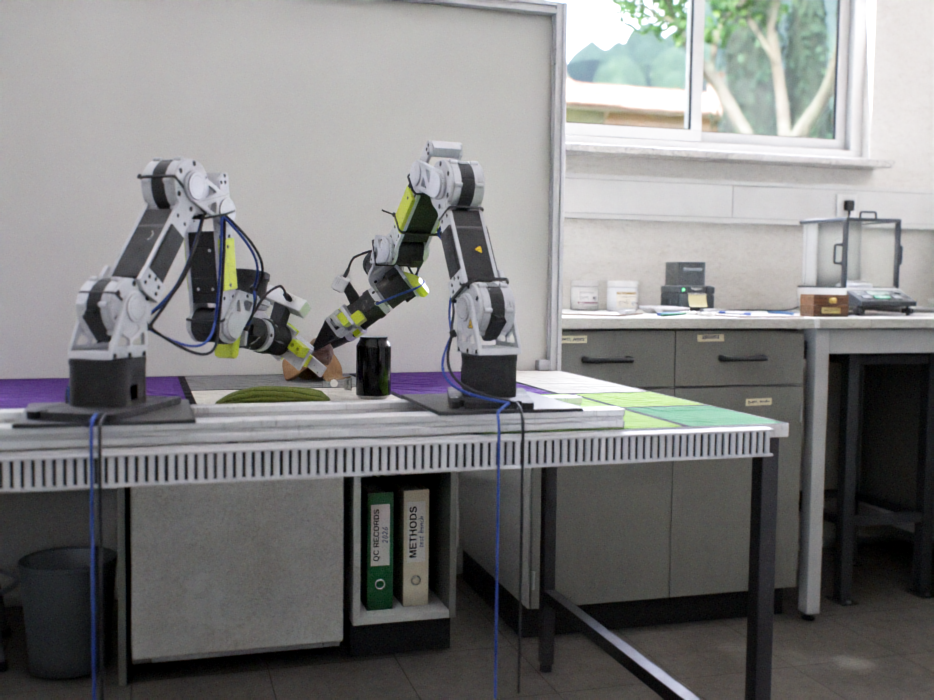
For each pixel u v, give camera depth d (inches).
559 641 111.81
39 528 119.82
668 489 113.59
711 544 115.62
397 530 110.01
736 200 143.47
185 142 90.39
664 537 113.85
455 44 97.34
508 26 98.84
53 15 86.44
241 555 100.58
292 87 92.92
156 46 89.12
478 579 127.69
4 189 86.17
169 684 98.71
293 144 93.29
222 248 63.45
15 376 87.39
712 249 144.88
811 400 118.04
